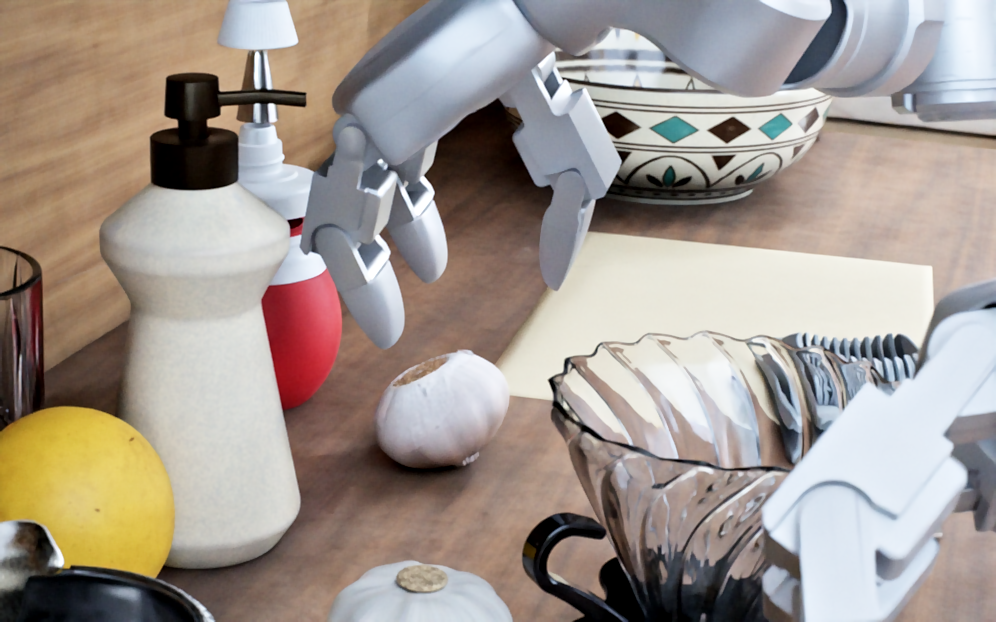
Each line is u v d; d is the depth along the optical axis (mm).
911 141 1342
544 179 667
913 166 1262
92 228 835
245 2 725
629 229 1073
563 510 687
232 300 601
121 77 843
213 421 609
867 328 910
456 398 696
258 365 620
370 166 654
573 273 983
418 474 716
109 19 823
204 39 925
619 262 1006
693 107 1059
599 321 906
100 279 850
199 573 625
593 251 1025
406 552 648
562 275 685
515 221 1081
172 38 889
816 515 333
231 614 597
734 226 1089
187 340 603
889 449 336
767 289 967
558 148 656
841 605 326
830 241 1065
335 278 678
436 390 698
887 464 335
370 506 685
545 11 612
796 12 594
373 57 642
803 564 330
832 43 638
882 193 1183
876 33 637
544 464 730
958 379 339
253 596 610
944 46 683
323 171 663
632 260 1011
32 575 478
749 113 1070
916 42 653
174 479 611
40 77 770
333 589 618
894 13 643
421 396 699
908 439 336
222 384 609
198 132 600
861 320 922
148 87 871
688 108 1059
